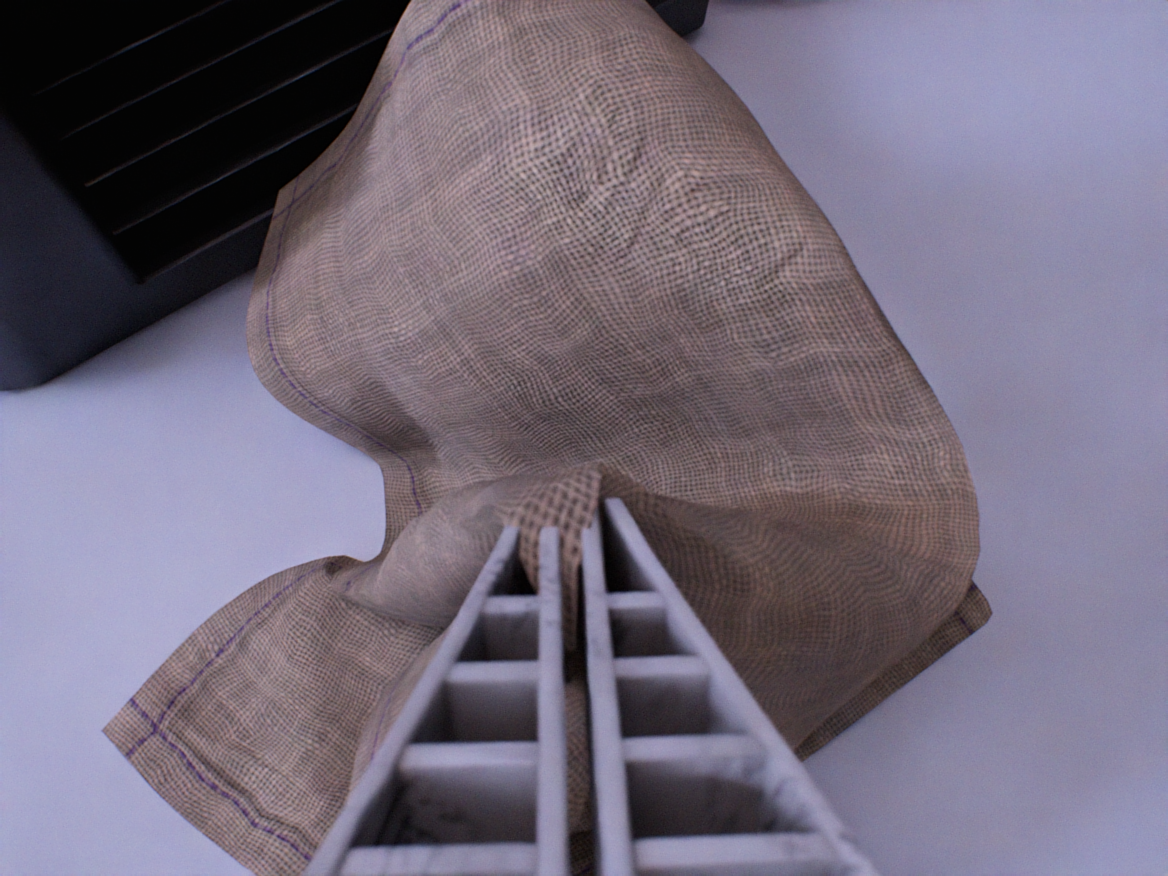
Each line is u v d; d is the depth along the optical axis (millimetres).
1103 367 224
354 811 60
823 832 58
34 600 197
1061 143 243
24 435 207
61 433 208
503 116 138
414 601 147
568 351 152
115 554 200
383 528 205
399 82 155
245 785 186
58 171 167
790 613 111
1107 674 202
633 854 57
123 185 214
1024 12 256
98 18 225
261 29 238
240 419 211
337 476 208
